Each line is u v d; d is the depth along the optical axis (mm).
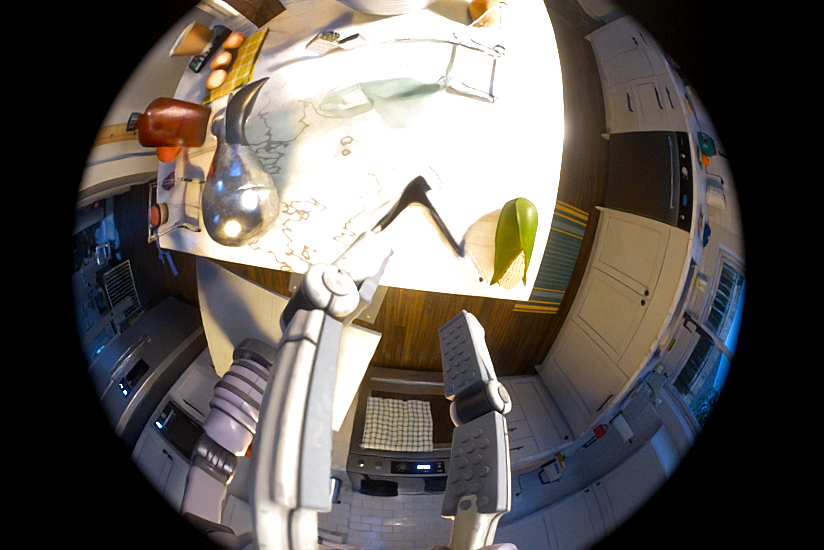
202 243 308
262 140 253
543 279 1342
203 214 178
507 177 283
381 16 174
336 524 567
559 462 745
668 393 420
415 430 974
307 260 326
